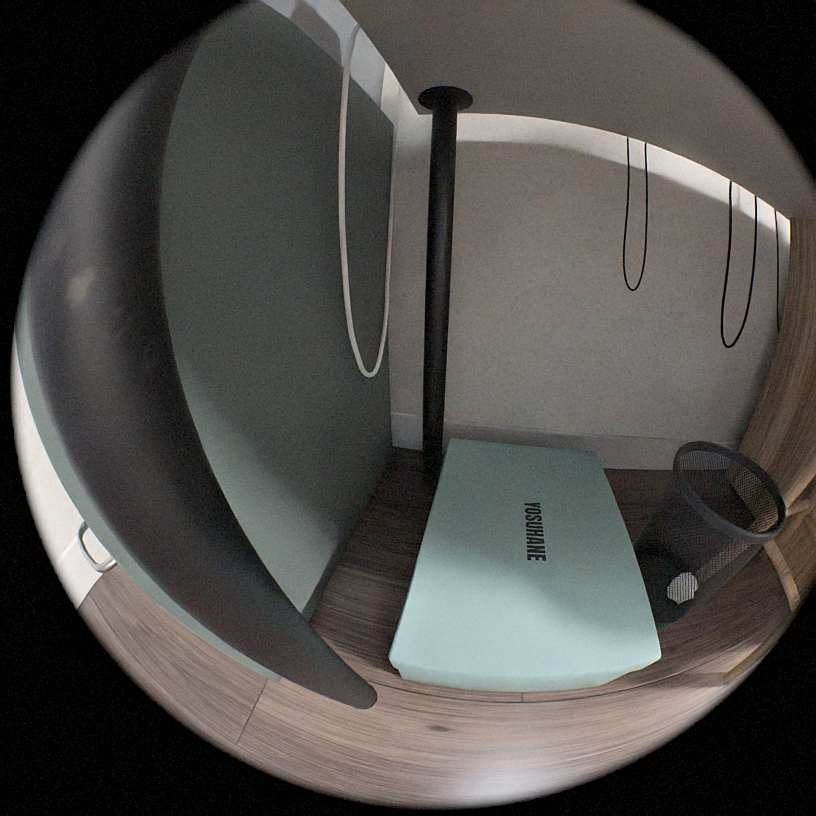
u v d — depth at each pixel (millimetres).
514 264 515
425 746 147
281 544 257
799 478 167
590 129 372
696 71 89
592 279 495
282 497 265
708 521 191
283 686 193
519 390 612
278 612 79
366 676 234
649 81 158
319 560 339
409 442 699
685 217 393
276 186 195
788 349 327
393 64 226
